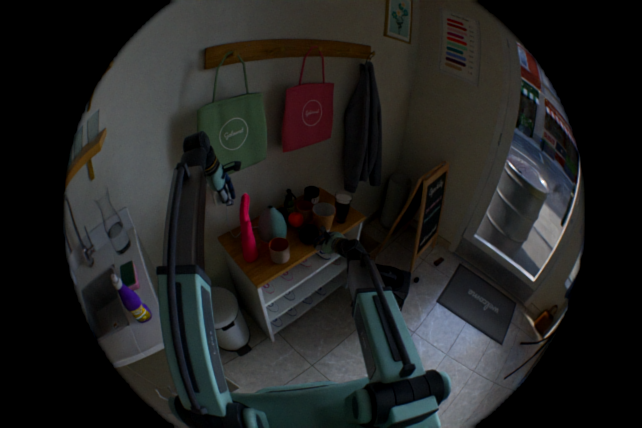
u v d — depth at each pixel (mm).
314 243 982
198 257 400
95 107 344
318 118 1075
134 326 423
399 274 1415
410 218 2033
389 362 369
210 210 999
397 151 1960
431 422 329
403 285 1356
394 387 307
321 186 1480
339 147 1413
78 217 446
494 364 1076
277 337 1350
